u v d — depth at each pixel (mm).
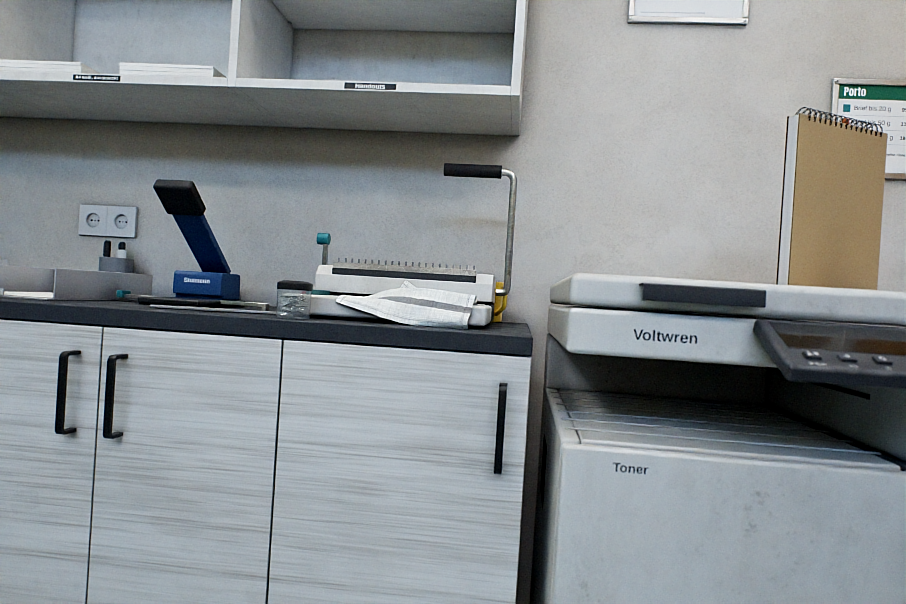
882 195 1089
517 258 1622
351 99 1401
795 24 1555
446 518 1014
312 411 1036
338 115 1535
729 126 1570
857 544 850
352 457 1029
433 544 1016
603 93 1601
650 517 877
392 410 1023
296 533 1038
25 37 1567
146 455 1064
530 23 1619
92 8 1728
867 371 750
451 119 1508
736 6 1563
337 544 1031
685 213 1580
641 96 1591
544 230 1615
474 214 1633
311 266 1676
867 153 1072
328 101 1426
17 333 1088
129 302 1352
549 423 1195
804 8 1553
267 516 1043
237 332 1049
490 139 1629
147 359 1064
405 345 1021
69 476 1078
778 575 860
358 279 1329
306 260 1677
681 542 873
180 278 1395
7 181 1763
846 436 1045
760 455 884
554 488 968
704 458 871
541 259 1616
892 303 870
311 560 1036
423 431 1018
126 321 1068
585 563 886
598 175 1602
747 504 864
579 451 887
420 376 1018
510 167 1624
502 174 1382
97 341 1073
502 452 969
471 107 1404
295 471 1039
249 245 1693
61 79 1402
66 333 1079
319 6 1528
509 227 1378
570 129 1609
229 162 1699
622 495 881
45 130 1752
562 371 1422
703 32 1577
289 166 1682
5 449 1090
